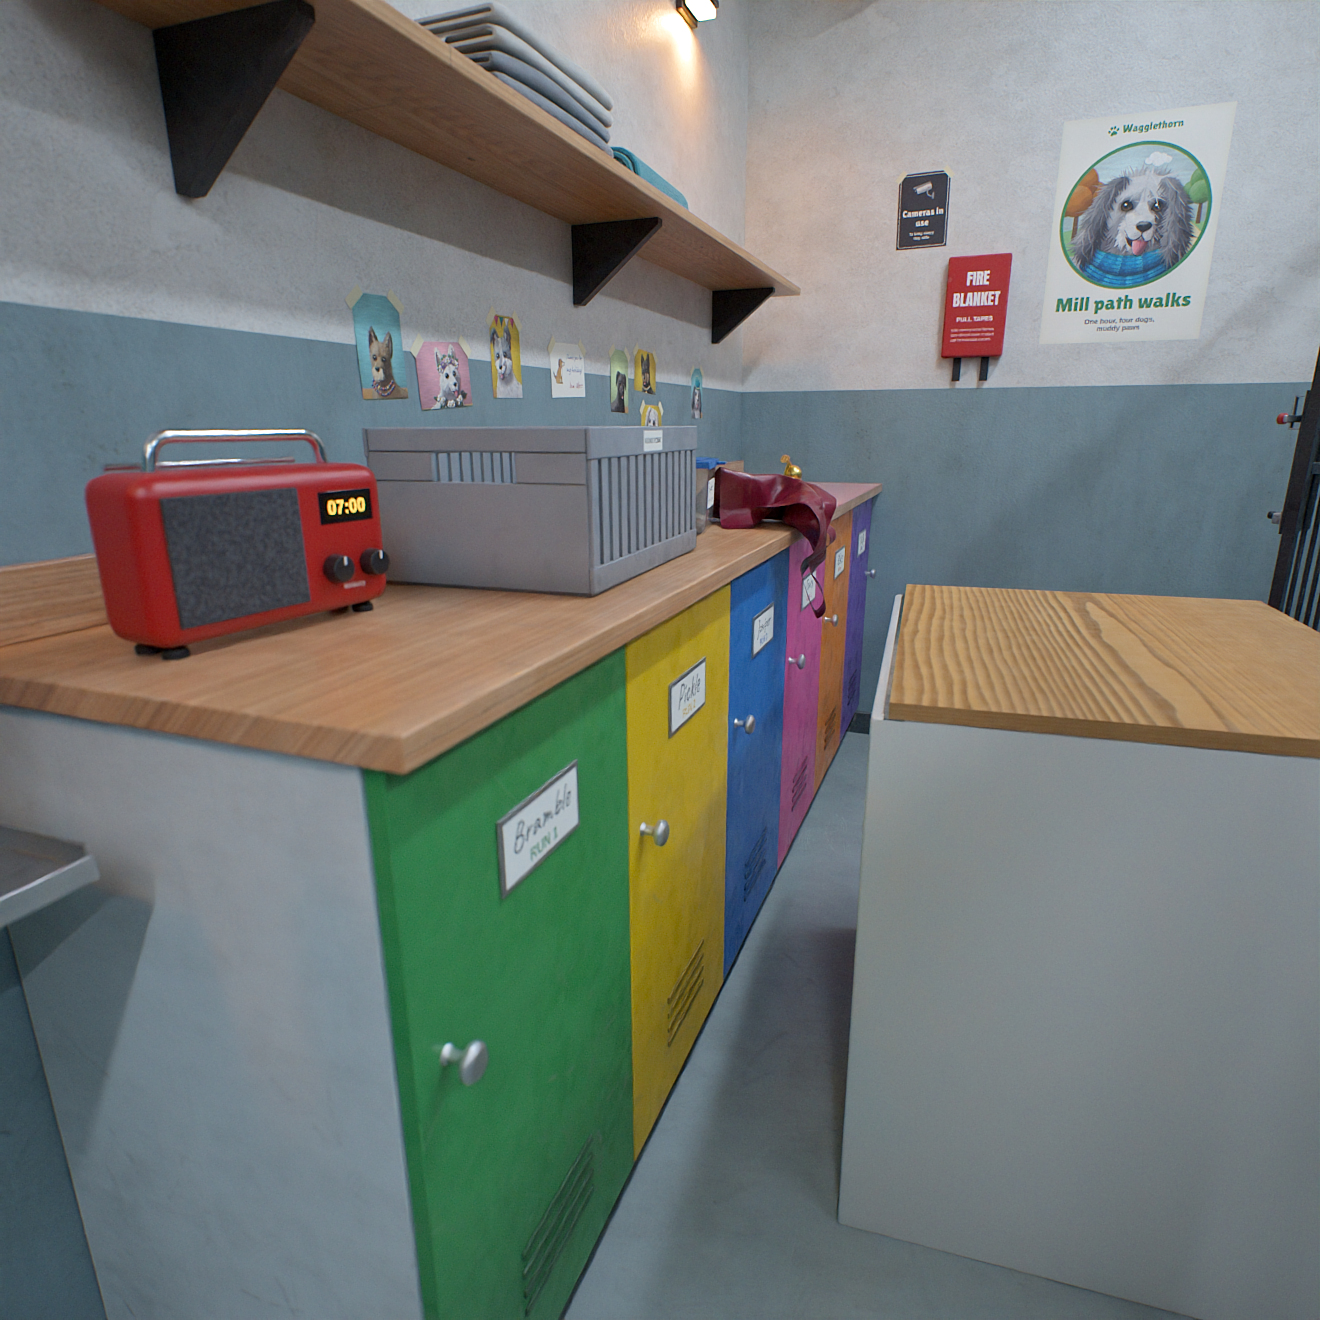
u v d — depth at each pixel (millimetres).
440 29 1052
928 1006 1039
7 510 757
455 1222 710
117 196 823
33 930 772
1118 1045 979
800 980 1687
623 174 1351
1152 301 2386
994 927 986
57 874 579
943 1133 1081
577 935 890
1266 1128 953
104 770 671
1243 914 898
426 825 617
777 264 2726
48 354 777
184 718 602
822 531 1529
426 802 614
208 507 696
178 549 678
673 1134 1322
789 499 1554
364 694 614
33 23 739
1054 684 1012
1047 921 965
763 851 1723
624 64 1816
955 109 2439
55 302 779
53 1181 858
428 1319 709
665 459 1150
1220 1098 959
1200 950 922
